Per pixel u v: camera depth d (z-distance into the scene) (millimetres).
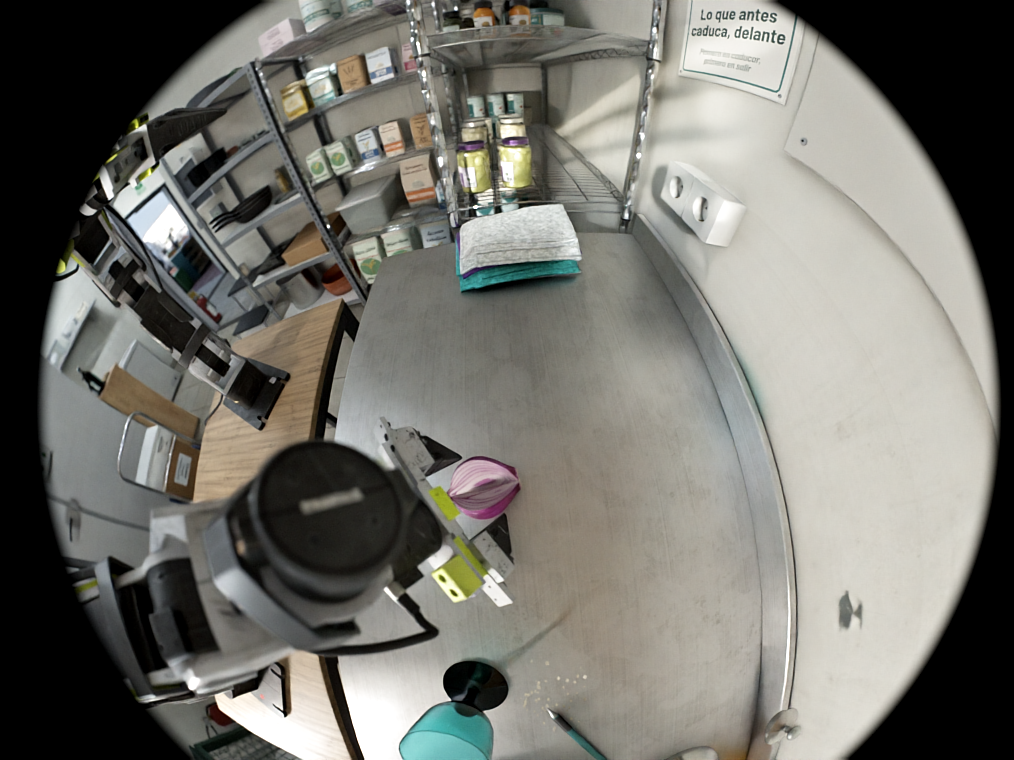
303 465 85
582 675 228
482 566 207
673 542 293
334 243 1255
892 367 94
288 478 77
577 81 537
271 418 394
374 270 1530
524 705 212
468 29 161
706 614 245
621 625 254
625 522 310
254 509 60
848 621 94
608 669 229
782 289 223
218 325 1999
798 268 188
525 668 237
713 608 247
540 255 459
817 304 176
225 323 1983
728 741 128
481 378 402
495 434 366
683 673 211
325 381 444
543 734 188
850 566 121
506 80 814
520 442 360
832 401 175
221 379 339
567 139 852
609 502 322
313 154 750
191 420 1370
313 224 1325
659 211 447
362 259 1435
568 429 364
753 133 154
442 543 196
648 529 304
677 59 168
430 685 224
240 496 72
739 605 241
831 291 152
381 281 519
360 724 180
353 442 368
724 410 360
